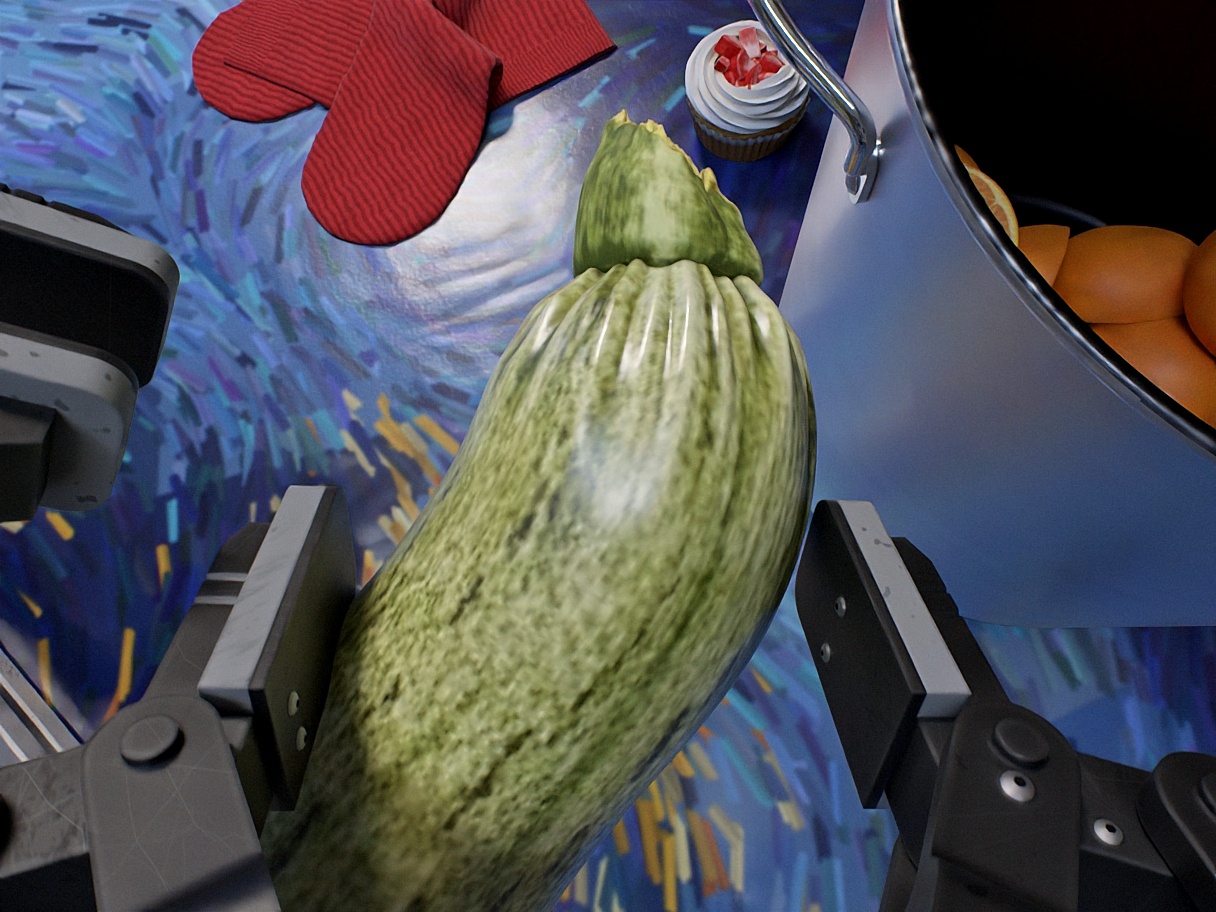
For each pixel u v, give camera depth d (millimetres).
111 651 393
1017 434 187
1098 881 81
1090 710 366
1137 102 360
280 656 88
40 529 411
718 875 355
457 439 414
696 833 360
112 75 485
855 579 105
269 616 91
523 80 465
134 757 73
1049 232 350
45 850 72
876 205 198
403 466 412
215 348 434
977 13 311
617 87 466
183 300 442
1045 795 78
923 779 89
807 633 123
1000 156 408
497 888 105
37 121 478
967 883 65
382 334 432
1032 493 202
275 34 478
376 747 103
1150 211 404
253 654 86
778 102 408
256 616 91
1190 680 368
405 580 110
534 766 101
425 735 101
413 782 101
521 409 107
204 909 59
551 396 104
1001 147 402
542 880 109
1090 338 145
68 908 75
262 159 464
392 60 464
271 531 103
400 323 433
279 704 88
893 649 93
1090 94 363
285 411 423
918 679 90
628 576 99
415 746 102
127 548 407
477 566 102
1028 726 82
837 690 110
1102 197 415
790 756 367
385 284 440
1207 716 364
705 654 105
